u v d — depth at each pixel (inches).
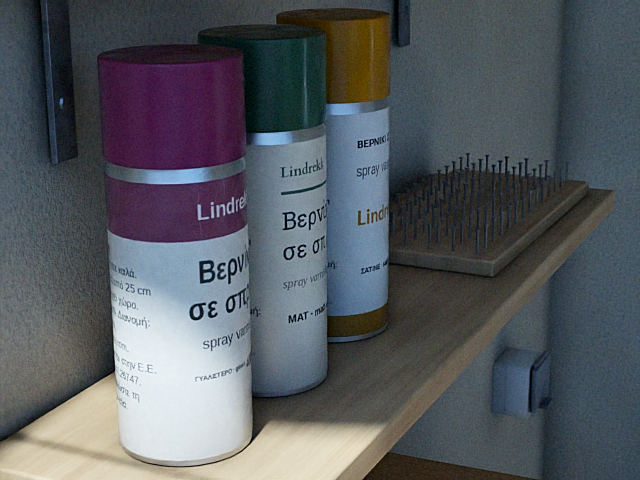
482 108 51.52
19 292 25.06
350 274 29.15
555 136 63.09
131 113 21.67
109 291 27.99
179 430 23.20
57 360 26.49
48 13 24.27
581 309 65.35
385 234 29.67
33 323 25.59
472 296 32.78
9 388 25.11
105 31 26.74
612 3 60.64
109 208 22.74
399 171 43.65
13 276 24.83
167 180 21.88
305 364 26.60
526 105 57.54
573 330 65.84
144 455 23.55
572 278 65.12
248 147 25.01
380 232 29.40
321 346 26.95
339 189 28.54
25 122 24.63
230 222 22.64
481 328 30.63
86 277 27.12
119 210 22.41
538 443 67.20
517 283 33.79
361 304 29.46
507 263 35.26
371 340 29.75
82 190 26.63
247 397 24.01
